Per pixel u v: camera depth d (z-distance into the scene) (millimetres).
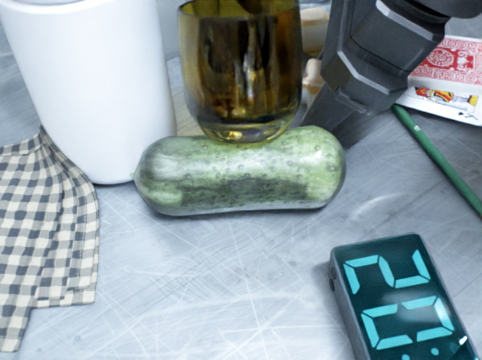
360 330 346
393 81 404
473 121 473
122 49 363
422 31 379
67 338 376
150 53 386
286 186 404
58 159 436
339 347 368
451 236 416
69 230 424
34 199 438
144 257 412
